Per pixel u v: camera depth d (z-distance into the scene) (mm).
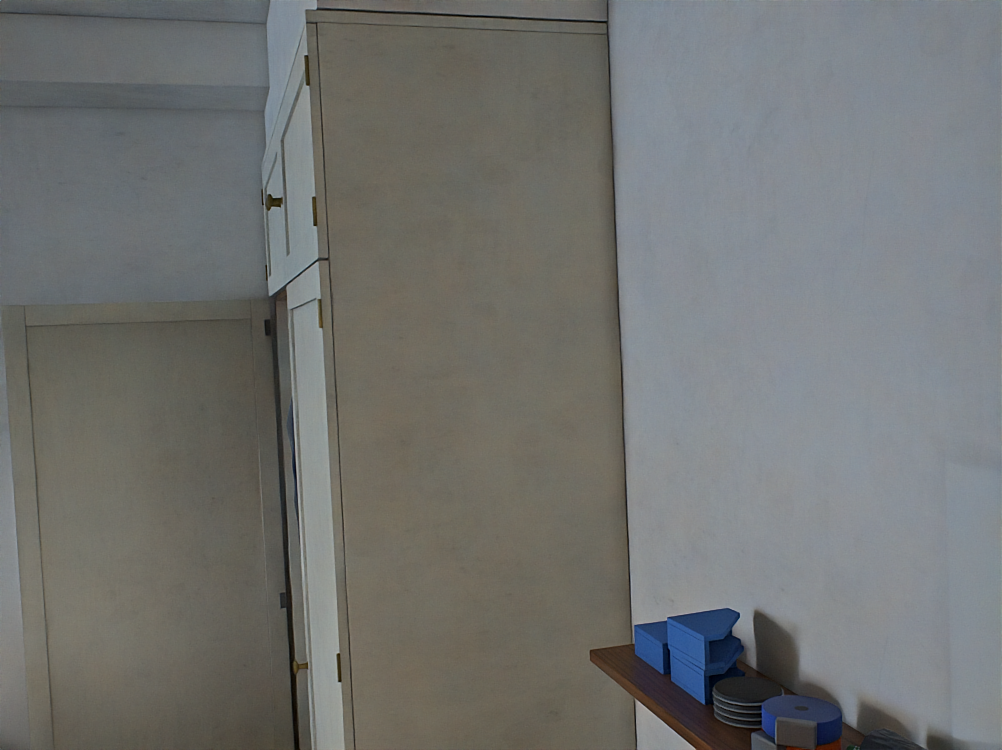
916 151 1060
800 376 1293
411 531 1752
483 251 1773
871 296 1145
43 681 2849
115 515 2932
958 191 1004
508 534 1802
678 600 1679
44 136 2967
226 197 3119
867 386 1162
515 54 1778
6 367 2790
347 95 1697
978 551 1006
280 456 3191
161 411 2986
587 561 1848
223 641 3084
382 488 1735
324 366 1701
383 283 1724
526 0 1778
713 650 1365
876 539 1161
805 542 1303
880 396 1140
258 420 3118
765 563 1403
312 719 2407
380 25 1709
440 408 1759
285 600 3167
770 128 1328
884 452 1139
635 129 1739
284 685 3172
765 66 1331
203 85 2797
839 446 1220
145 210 3053
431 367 1753
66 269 2995
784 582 1358
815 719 1120
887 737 1060
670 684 1392
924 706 1097
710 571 1563
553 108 1801
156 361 2977
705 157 1503
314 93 1682
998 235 957
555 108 1803
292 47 2121
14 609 2984
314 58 1680
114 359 2923
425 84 1734
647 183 1704
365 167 1709
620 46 1780
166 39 2764
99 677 2921
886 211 1112
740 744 1185
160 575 2994
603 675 1864
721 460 1508
